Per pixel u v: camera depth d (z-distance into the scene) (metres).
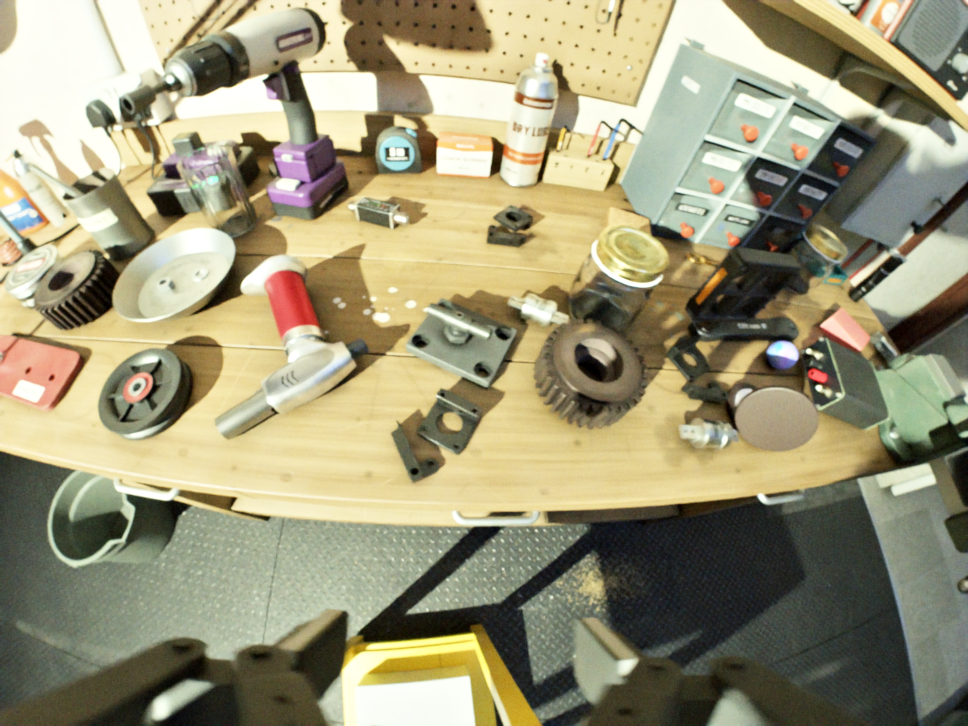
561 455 0.278
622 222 0.439
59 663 0.565
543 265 0.410
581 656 0.093
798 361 0.379
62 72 0.320
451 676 0.638
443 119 0.480
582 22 0.363
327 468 0.249
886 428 0.321
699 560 1.035
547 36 0.380
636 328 0.370
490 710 0.667
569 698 0.786
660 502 0.284
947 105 0.243
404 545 0.982
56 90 0.339
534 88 0.387
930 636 0.831
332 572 0.910
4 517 0.732
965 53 0.203
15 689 0.455
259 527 0.944
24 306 0.284
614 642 0.081
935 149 0.369
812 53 0.359
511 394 0.305
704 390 0.318
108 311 0.299
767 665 0.839
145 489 0.315
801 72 0.388
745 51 0.381
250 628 0.784
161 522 0.835
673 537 1.075
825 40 0.338
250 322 0.315
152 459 0.228
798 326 0.419
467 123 0.486
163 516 0.850
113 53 0.324
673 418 0.310
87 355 0.266
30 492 0.811
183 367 0.262
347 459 0.255
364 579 0.913
